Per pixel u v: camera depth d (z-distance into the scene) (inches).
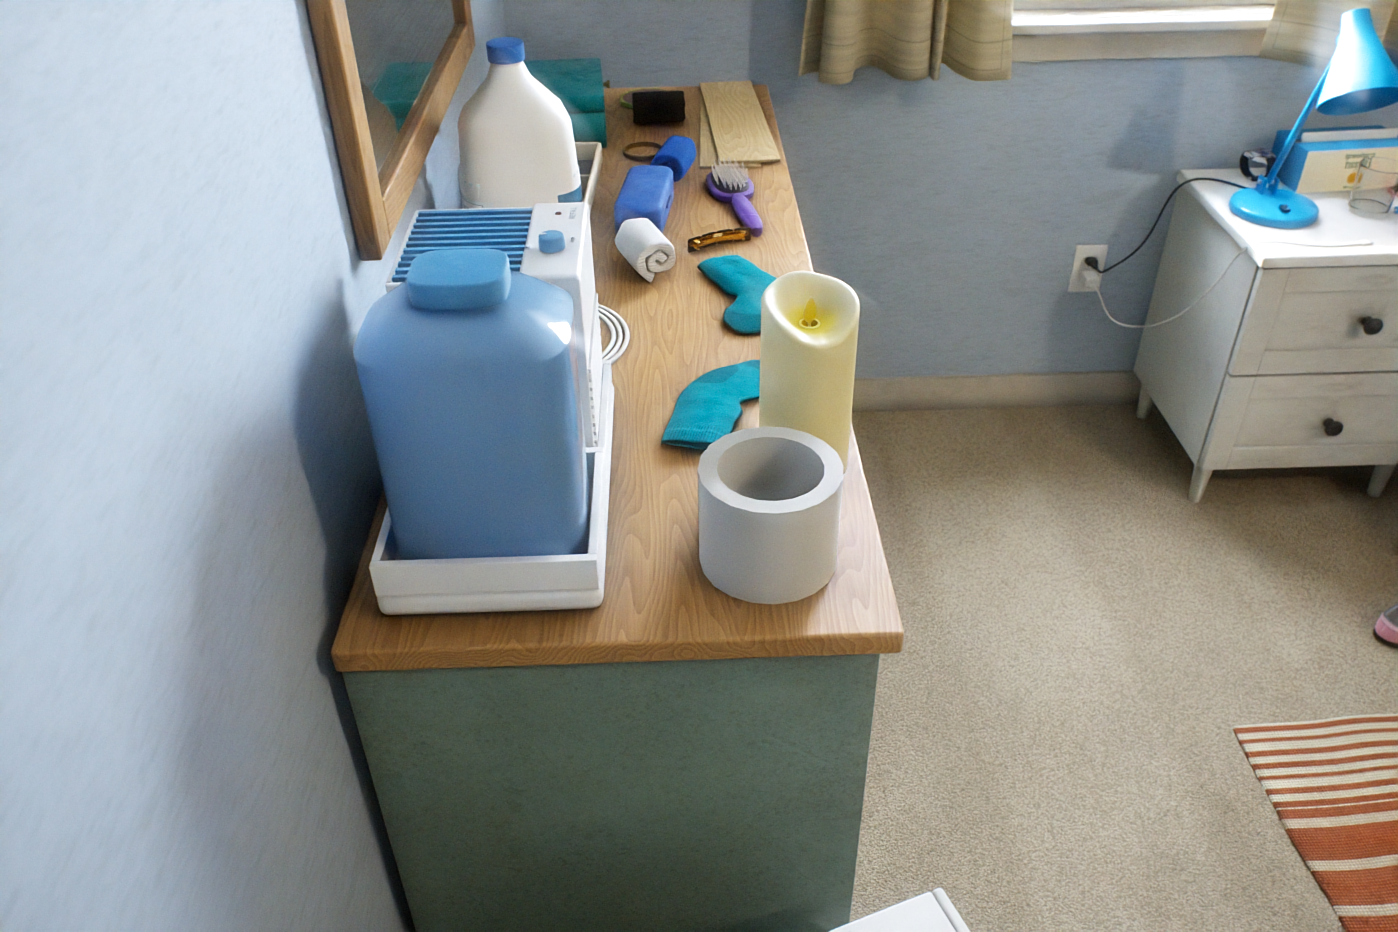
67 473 22.49
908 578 88.05
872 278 99.21
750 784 42.04
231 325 31.02
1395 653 80.98
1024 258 98.56
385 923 44.73
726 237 60.29
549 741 40.25
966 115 90.89
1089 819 70.03
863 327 102.08
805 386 40.46
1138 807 70.70
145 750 25.37
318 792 37.12
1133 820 69.93
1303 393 87.18
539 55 86.99
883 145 92.13
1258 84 90.20
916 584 87.48
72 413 22.74
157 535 26.27
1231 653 81.18
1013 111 90.83
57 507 22.09
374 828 43.57
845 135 91.53
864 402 106.21
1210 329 88.77
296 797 35.03
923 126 91.31
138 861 24.90
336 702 39.32
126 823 24.42
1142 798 71.24
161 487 26.54
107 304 24.27
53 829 21.61
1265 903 65.28
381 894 44.28
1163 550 90.33
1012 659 80.99
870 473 99.08
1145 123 91.78
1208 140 92.80
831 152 92.33
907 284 99.67
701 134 73.55
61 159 22.61
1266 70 89.56
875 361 104.24
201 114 29.45
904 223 96.24
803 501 36.34
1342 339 84.78
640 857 44.46
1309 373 86.48
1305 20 83.49
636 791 42.05
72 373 22.78
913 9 79.90
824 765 41.53
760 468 40.07
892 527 93.08
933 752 74.37
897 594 86.60
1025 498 95.95
